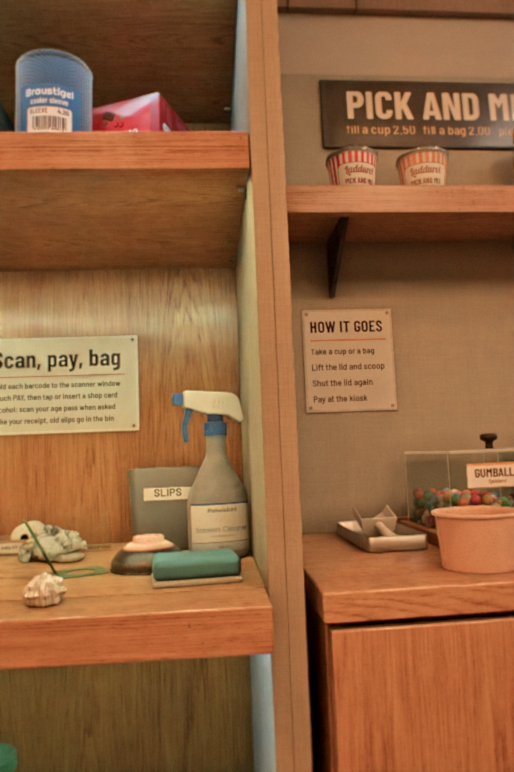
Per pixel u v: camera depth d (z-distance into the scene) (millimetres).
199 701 961
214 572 641
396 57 1132
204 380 1016
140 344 1015
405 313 1056
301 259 1052
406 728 577
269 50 662
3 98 962
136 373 1005
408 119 1089
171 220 820
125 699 953
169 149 645
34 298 1009
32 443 984
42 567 778
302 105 1083
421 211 902
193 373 1016
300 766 584
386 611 586
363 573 666
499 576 621
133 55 873
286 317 631
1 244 882
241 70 752
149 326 1019
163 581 635
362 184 957
